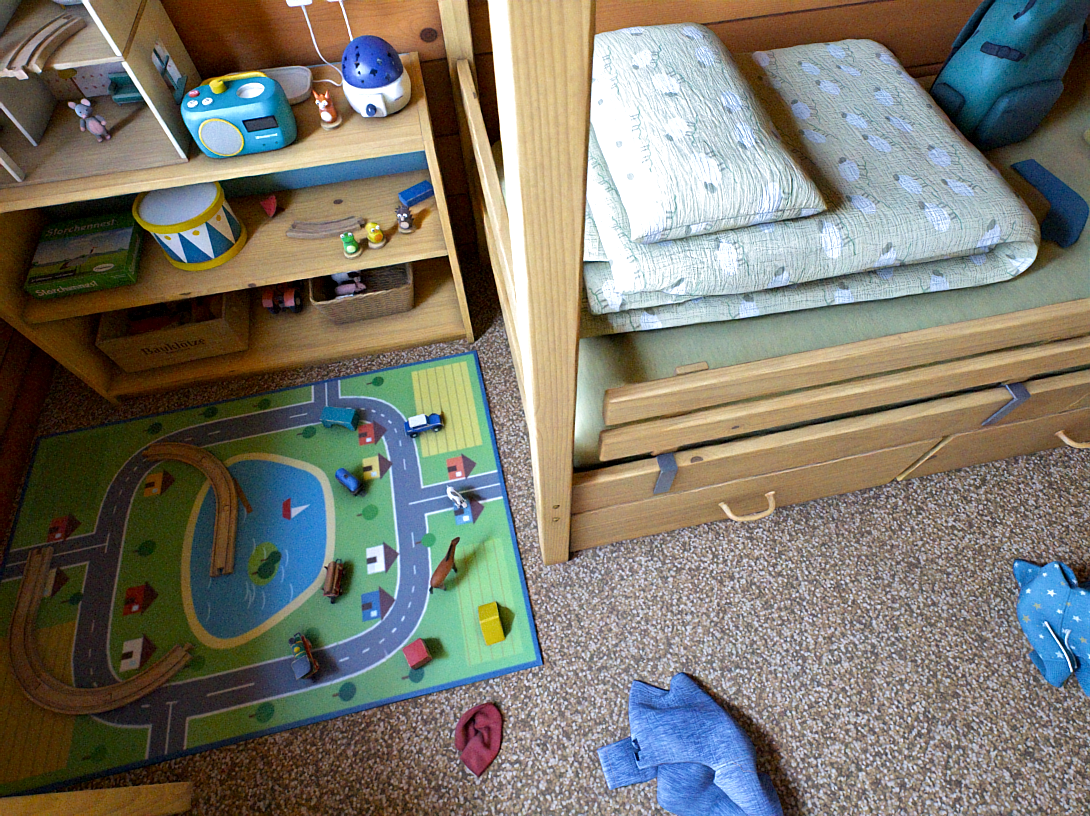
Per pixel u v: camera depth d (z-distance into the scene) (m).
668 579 1.192
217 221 1.200
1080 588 1.075
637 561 1.213
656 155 0.829
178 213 1.172
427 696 1.087
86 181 0.985
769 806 0.925
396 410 1.422
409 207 1.252
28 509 1.305
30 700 1.095
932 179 0.929
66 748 1.051
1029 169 1.192
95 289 1.211
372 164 1.373
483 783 1.011
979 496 1.271
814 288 0.982
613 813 0.984
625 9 1.219
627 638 1.133
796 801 0.986
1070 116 1.292
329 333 1.485
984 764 1.008
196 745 1.048
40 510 1.303
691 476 0.975
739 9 1.268
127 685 1.097
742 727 1.047
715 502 1.117
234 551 1.239
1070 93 1.340
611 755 1.015
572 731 1.050
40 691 1.092
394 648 1.128
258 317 1.520
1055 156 1.220
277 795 1.010
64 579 1.217
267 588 1.197
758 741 1.035
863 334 0.983
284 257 1.258
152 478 1.339
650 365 0.961
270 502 1.299
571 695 1.082
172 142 0.973
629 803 0.991
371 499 1.297
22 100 1.012
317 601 1.180
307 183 1.380
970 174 0.935
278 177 1.352
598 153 0.987
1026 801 0.978
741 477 1.032
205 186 1.216
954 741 1.027
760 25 1.308
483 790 1.006
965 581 1.175
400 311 1.504
